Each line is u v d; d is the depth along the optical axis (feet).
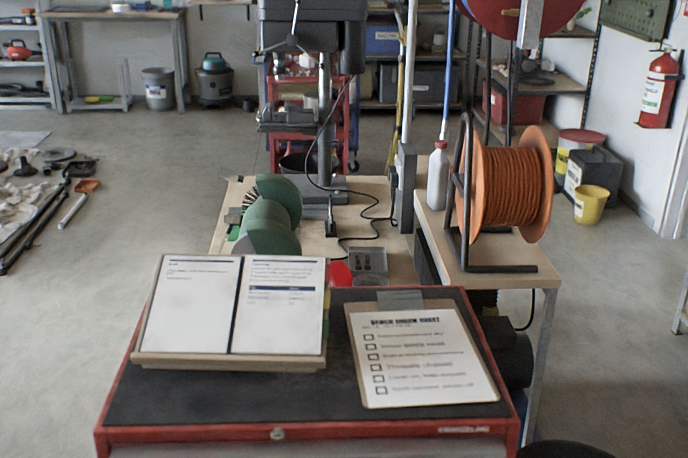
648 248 12.616
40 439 7.838
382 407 3.533
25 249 12.187
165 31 20.953
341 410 3.510
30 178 15.447
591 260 12.140
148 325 3.907
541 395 8.689
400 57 12.754
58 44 20.956
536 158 5.018
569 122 17.608
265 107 7.229
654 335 9.979
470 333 4.176
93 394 8.580
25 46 20.188
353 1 6.782
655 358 9.457
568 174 14.680
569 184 14.628
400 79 12.949
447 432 3.465
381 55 19.856
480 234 5.764
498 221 5.113
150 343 3.828
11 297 10.697
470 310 4.438
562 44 18.047
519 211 5.031
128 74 21.083
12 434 7.906
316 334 3.853
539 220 5.049
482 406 3.555
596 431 8.093
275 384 3.696
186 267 4.187
